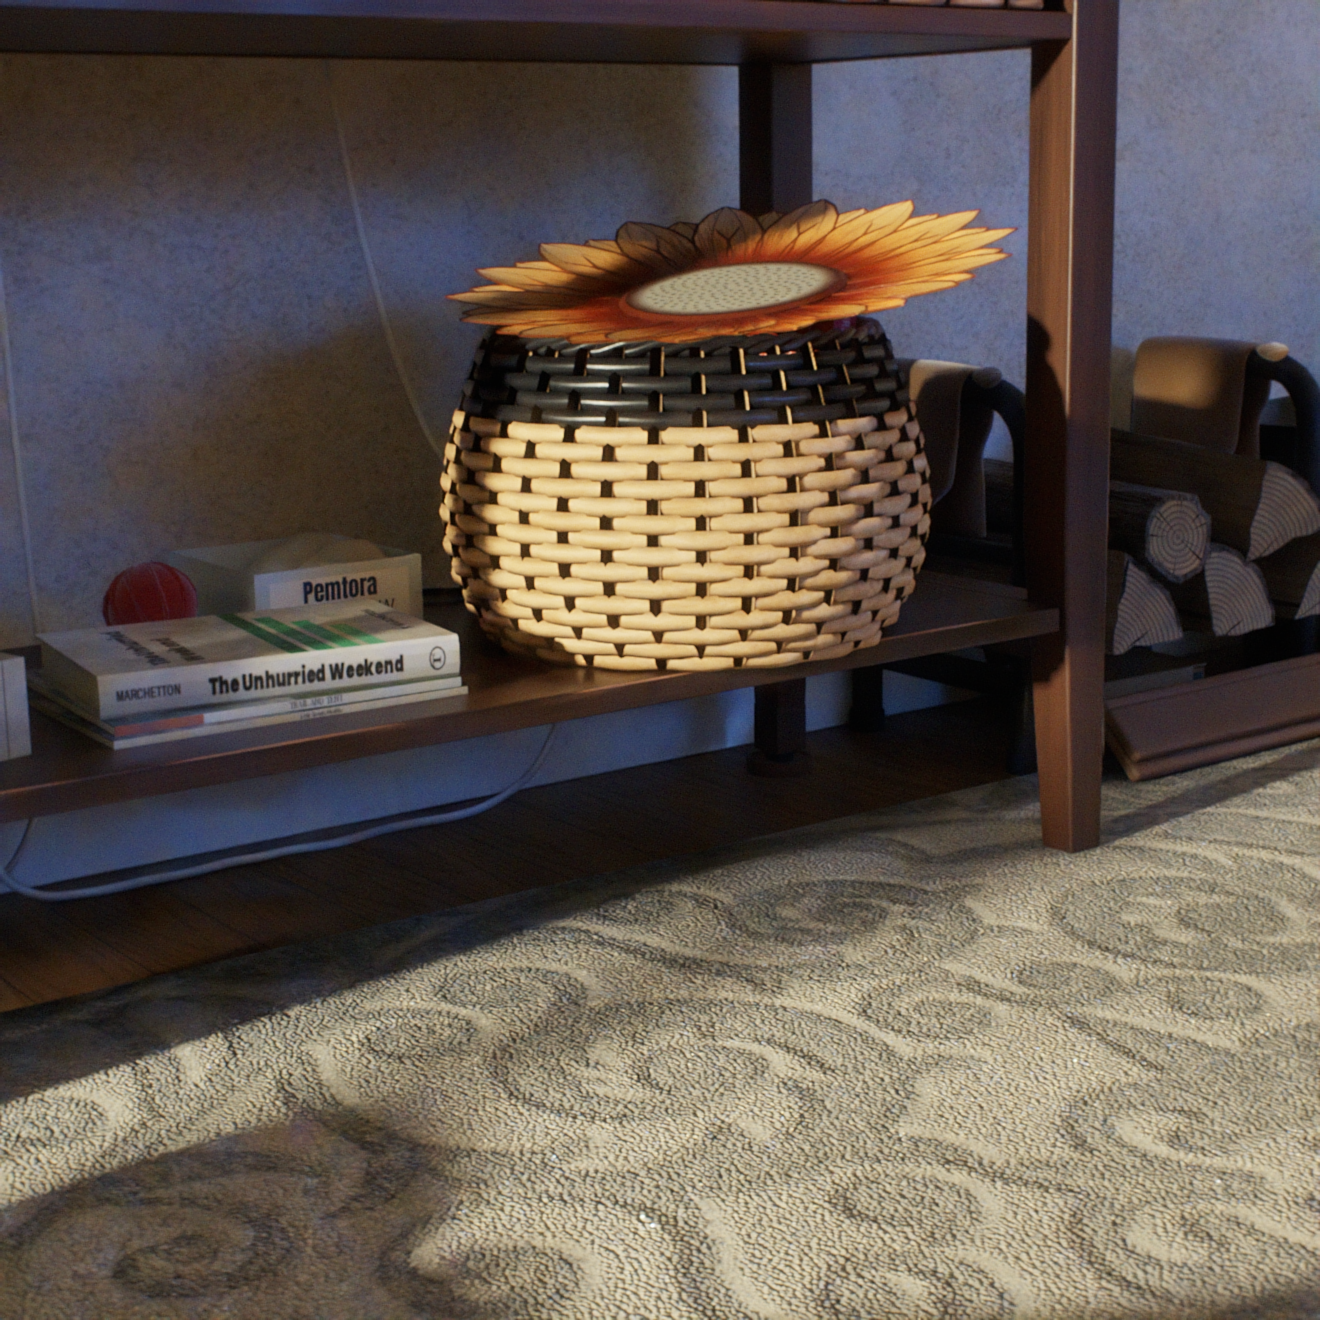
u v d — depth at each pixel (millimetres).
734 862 1722
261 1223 1140
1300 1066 1318
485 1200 1162
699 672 1494
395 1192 1173
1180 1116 1251
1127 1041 1359
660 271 1598
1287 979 1458
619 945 1541
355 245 1803
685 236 1654
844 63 2065
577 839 1823
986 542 2001
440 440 1877
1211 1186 1165
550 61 1769
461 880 1722
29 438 1670
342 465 1826
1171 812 1836
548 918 1599
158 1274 1089
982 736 2132
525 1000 1442
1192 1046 1350
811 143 1902
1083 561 1687
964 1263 1087
